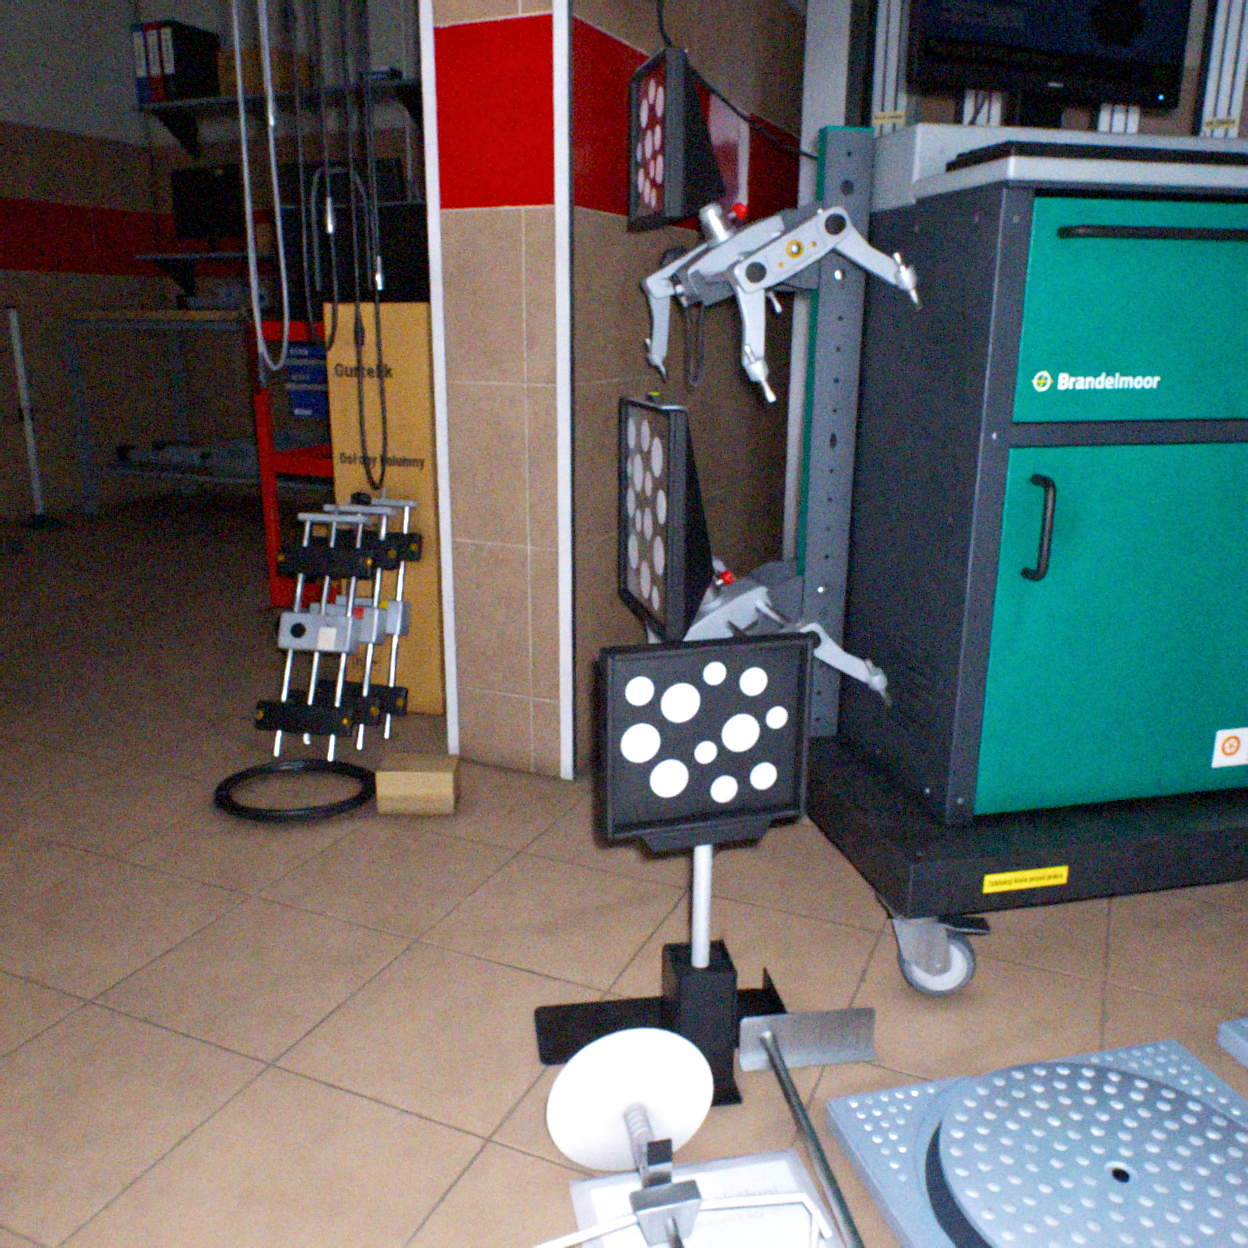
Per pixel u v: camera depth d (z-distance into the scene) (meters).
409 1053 1.356
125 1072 1.319
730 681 1.177
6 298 4.706
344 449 2.407
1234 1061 1.350
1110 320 1.350
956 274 1.386
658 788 1.185
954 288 1.393
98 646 3.023
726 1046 1.253
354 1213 1.113
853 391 1.666
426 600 2.445
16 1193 1.136
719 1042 1.250
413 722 2.467
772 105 2.803
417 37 4.584
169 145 5.233
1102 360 1.361
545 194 1.895
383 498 2.393
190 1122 1.237
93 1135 1.217
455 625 2.192
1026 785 1.503
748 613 1.746
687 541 1.578
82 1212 1.112
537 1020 1.413
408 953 1.569
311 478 4.714
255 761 2.245
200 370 5.486
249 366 5.354
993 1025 1.416
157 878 1.775
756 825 1.217
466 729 2.244
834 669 1.783
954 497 1.421
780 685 1.196
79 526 4.752
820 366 1.643
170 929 1.627
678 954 1.274
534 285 1.945
